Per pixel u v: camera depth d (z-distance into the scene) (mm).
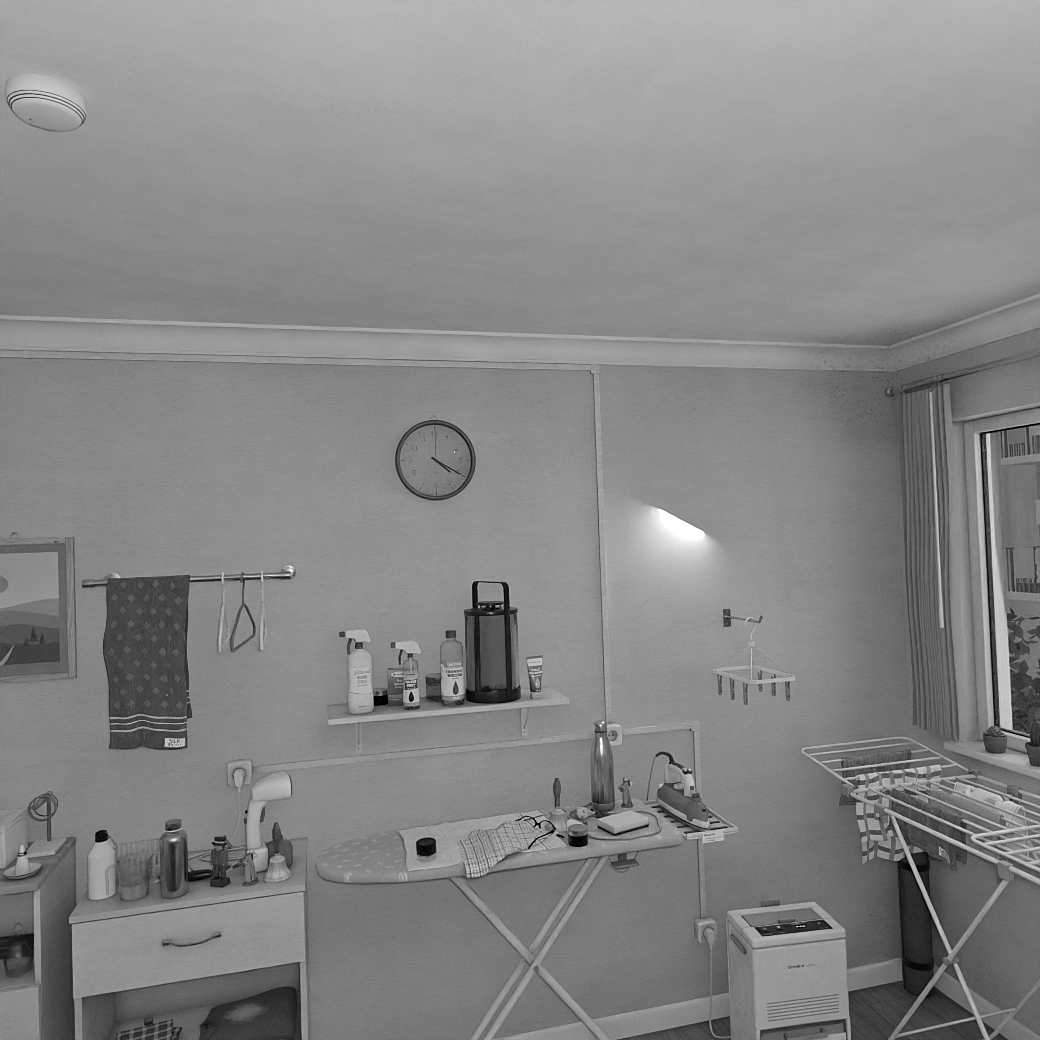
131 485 2548
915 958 3093
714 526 3070
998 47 1212
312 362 2693
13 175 1515
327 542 2698
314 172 1544
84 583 2246
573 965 2867
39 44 1128
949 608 2952
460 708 2554
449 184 1616
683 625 3022
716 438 3085
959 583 2924
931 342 3046
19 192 1587
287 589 2659
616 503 2970
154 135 1386
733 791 3052
